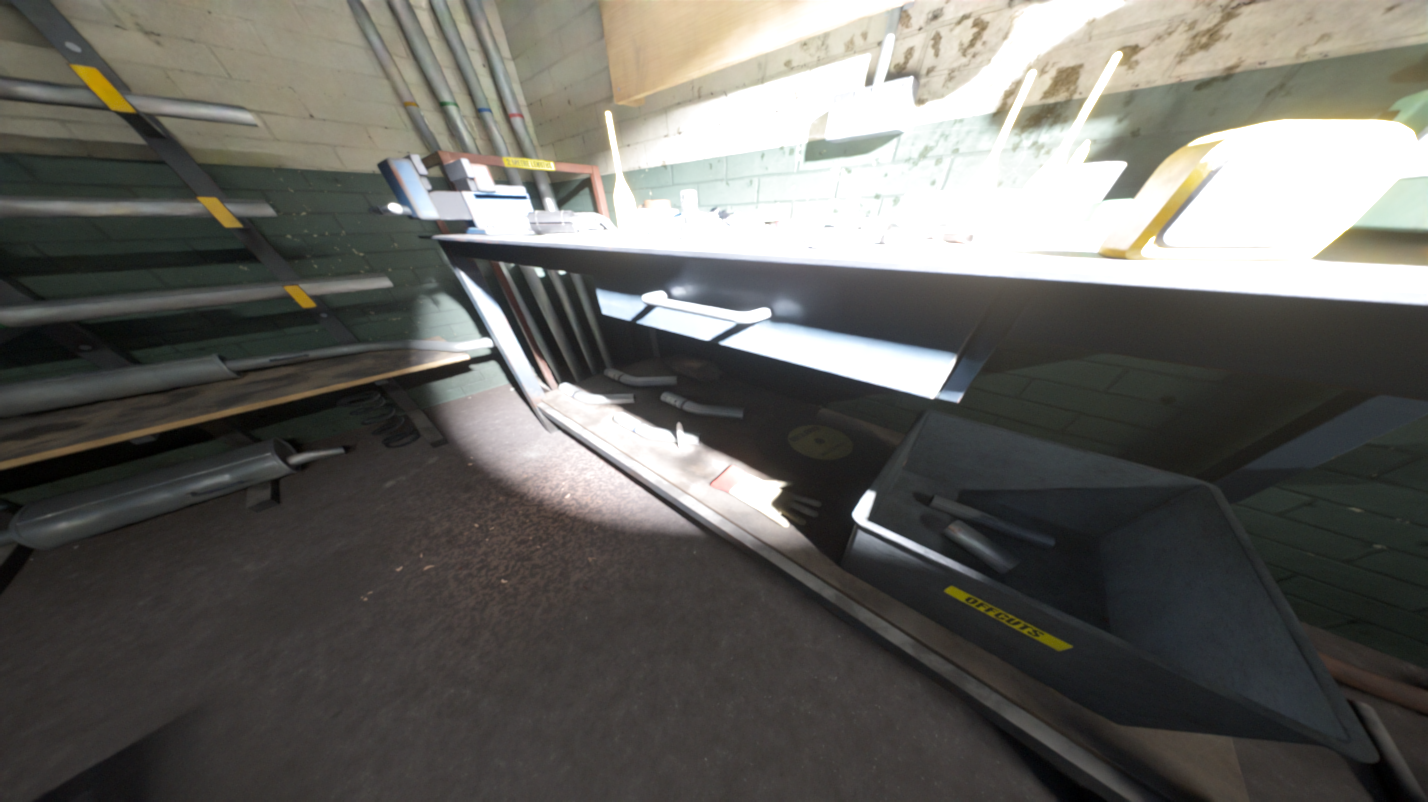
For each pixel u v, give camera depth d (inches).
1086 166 17.72
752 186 35.34
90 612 28.95
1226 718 12.34
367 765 20.46
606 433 39.89
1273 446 21.08
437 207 27.35
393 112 41.80
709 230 17.52
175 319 37.86
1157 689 13.43
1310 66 15.49
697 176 38.81
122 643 26.73
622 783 19.63
